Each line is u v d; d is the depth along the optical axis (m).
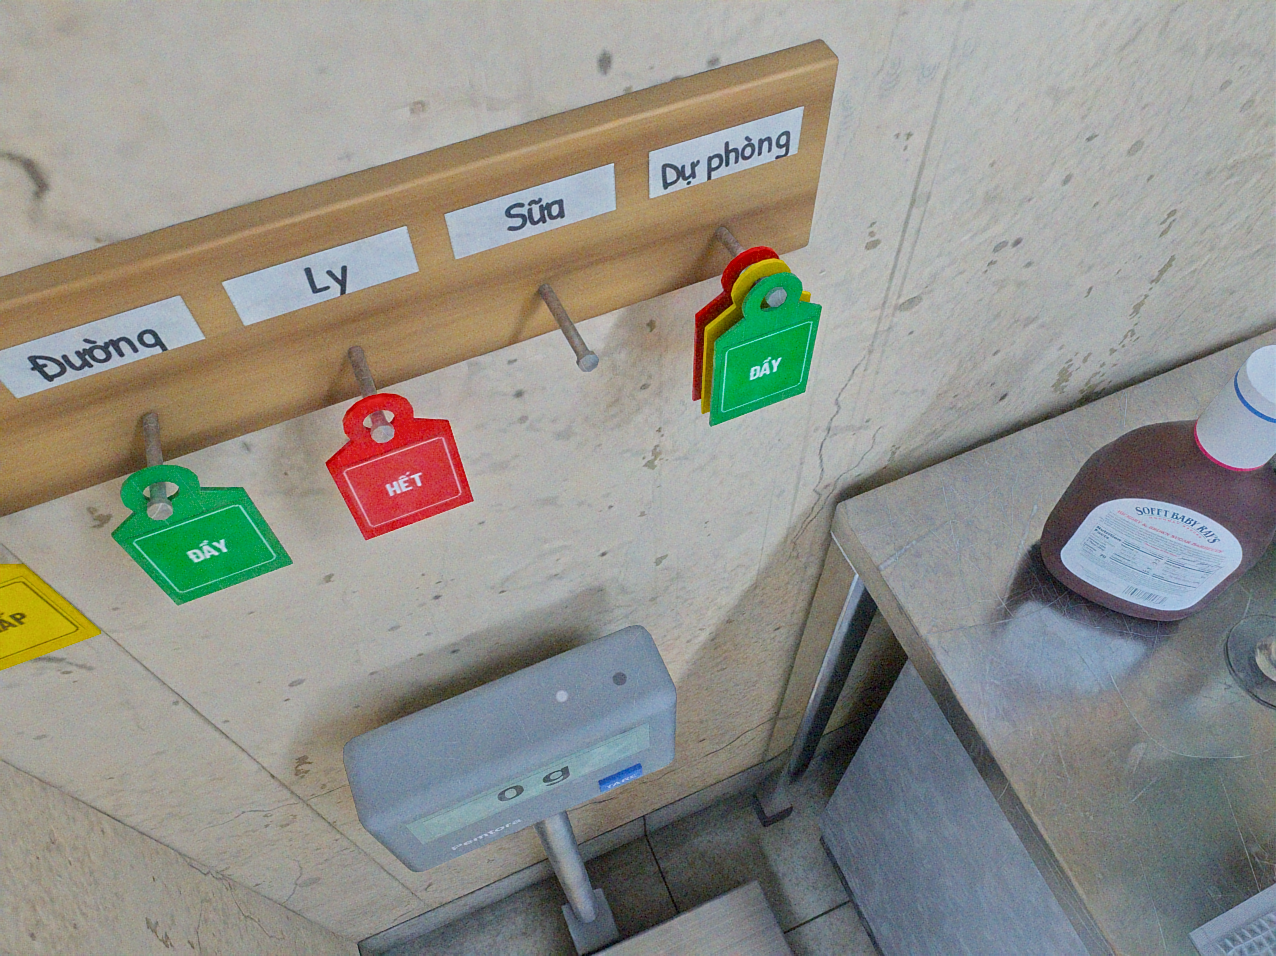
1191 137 0.577
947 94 0.464
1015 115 0.496
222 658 0.596
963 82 0.462
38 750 0.594
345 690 0.695
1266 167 0.641
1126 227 0.629
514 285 0.424
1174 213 0.639
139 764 0.659
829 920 1.359
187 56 0.309
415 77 0.347
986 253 0.586
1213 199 0.646
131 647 0.549
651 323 0.510
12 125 0.304
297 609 0.587
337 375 0.423
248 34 0.311
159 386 0.388
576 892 1.118
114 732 0.613
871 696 1.338
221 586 0.437
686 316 0.517
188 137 0.330
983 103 0.479
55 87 0.300
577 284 0.439
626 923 1.361
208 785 0.727
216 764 0.705
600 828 1.306
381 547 0.572
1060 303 0.673
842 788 1.178
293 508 0.510
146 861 0.728
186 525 0.395
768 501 0.731
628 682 0.660
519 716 0.648
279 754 0.734
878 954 1.329
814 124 0.420
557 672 0.664
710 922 1.287
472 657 0.736
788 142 0.422
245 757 0.717
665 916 1.365
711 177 0.420
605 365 0.522
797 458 0.696
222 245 0.349
